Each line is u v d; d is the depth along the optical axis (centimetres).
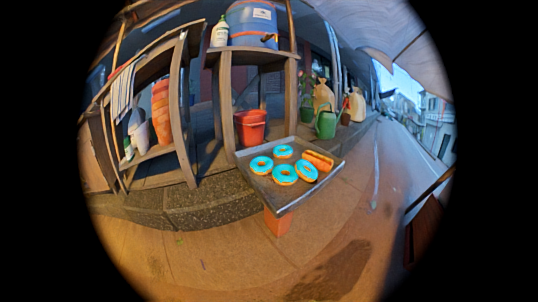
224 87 48.8
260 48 49.8
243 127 74.3
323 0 29.9
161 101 30.5
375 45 43.2
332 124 85.7
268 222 42.2
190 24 17.2
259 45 50.2
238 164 51.5
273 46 55.6
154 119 30.4
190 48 42.2
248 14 39.0
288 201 35.4
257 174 48.1
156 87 26.0
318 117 88.5
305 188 39.9
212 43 38.4
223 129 55.2
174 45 20.1
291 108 72.4
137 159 23.6
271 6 40.4
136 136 22.3
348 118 118.9
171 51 30.0
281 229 36.8
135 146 31.9
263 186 42.0
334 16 51.9
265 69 87.4
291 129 77.4
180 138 35.5
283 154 56.0
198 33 29.0
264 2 35.2
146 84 36.8
